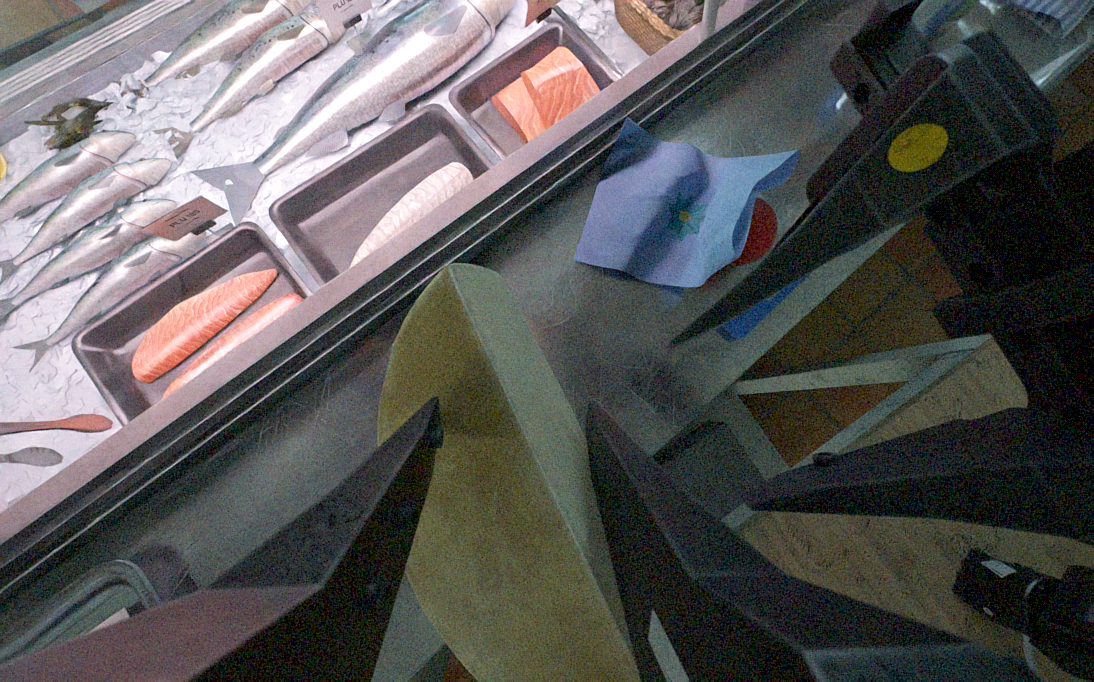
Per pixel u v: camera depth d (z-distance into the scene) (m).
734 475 0.986
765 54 0.444
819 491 0.094
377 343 0.364
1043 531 0.079
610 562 0.097
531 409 0.105
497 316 0.117
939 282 1.383
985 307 0.095
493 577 0.103
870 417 0.473
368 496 0.072
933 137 0.082
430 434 0.097
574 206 0.399
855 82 0.111
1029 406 0.109
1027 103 0.080
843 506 0.092
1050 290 0.083
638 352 0.373
